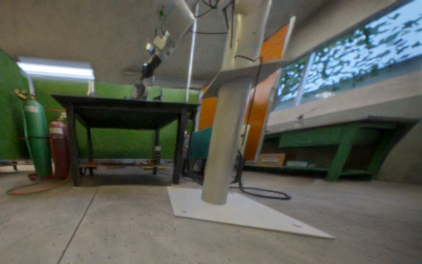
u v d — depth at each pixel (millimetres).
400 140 1168
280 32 887
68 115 804
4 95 1093
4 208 561
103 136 1690
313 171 1685
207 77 3032
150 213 518
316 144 1303
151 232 387
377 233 387
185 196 719
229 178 564
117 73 2902
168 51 638
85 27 1875
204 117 1654
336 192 847
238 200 656
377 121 1089
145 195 761
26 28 1893
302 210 554
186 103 818
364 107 1334
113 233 381
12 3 1585
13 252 304
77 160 889
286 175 1654
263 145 2250
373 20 1322
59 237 361
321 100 1611
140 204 616
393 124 1136
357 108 1373
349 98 1419
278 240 352
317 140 1297
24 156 1321
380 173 1259
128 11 1666
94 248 318
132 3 1579
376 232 392
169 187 932
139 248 319
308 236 371
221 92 528
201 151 1199
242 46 451
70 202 638
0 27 1880
